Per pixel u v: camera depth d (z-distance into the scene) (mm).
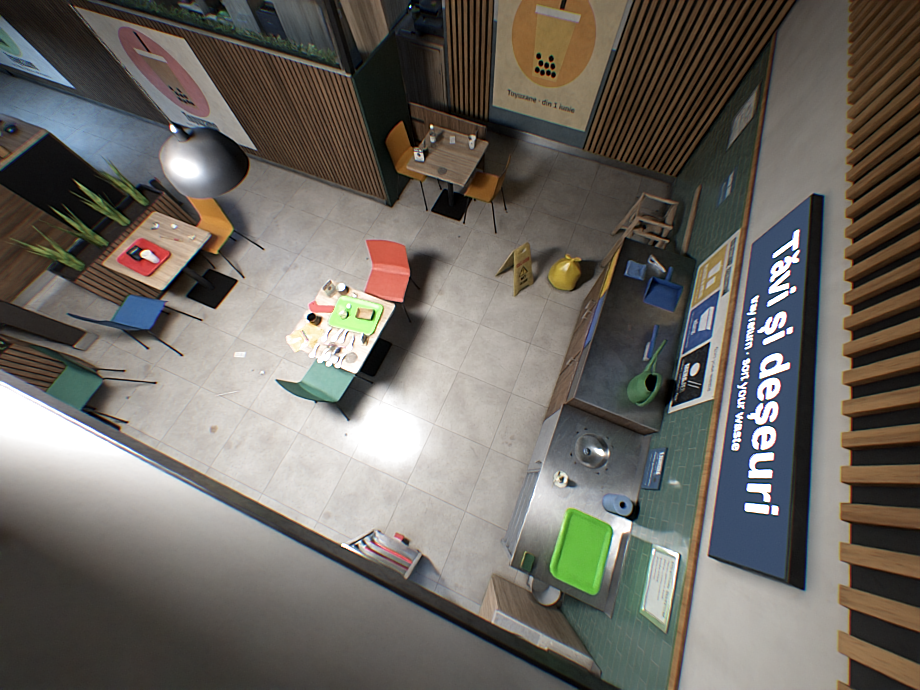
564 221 4258
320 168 4214
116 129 4834
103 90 4596
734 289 1991
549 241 4142
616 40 3443
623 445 2387
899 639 775
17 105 5012
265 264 4000
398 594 752
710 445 1659
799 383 1254
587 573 2061
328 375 3036
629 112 3960
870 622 835
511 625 2003
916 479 832
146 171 4538
